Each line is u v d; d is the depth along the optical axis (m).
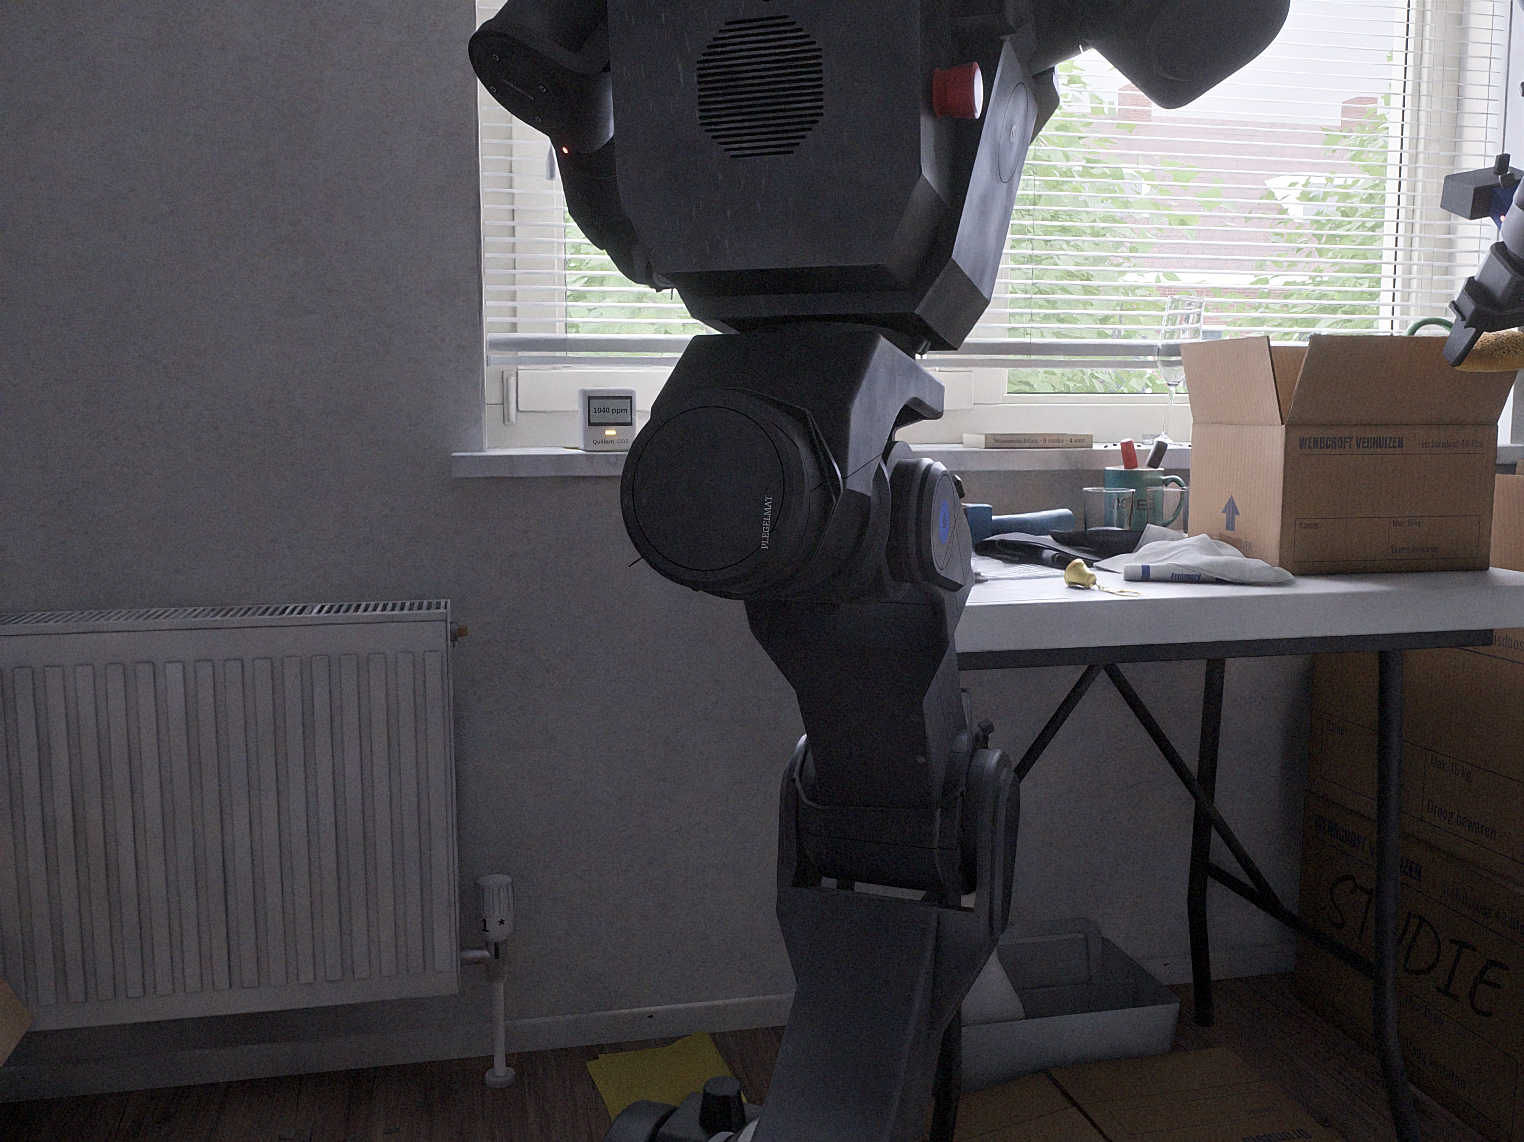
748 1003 1.909
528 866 1.824
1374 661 1.807
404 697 1.624
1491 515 1.448
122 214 1.617
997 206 0.900
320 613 1.613
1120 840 2.016
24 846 1.554
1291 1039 1.878
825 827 1.115
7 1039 1.451
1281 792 2.067
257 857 1.613
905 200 0.765
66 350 1.622
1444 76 2.163
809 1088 1.015
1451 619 1.329
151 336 1.641
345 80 1.653
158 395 1.651
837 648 1.003
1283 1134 1.514
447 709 1.642
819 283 0.834
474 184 1.701
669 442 0.745
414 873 1.652
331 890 1.633
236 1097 1.722
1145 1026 1.724
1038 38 0.865
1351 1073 1.781
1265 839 2.071
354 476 1.713
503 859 1.815
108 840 1.574
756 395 0.751
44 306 1.611
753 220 0.801
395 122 1.672
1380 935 1.467
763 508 0.723
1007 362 1.946
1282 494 1.400
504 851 1.814
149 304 1.636
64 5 1.576
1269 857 2.076
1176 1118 1.550
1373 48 2.024
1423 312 2.206
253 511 1.691
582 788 1.827
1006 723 1.952
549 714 1.805
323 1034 1.791
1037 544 1.520
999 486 1.905
